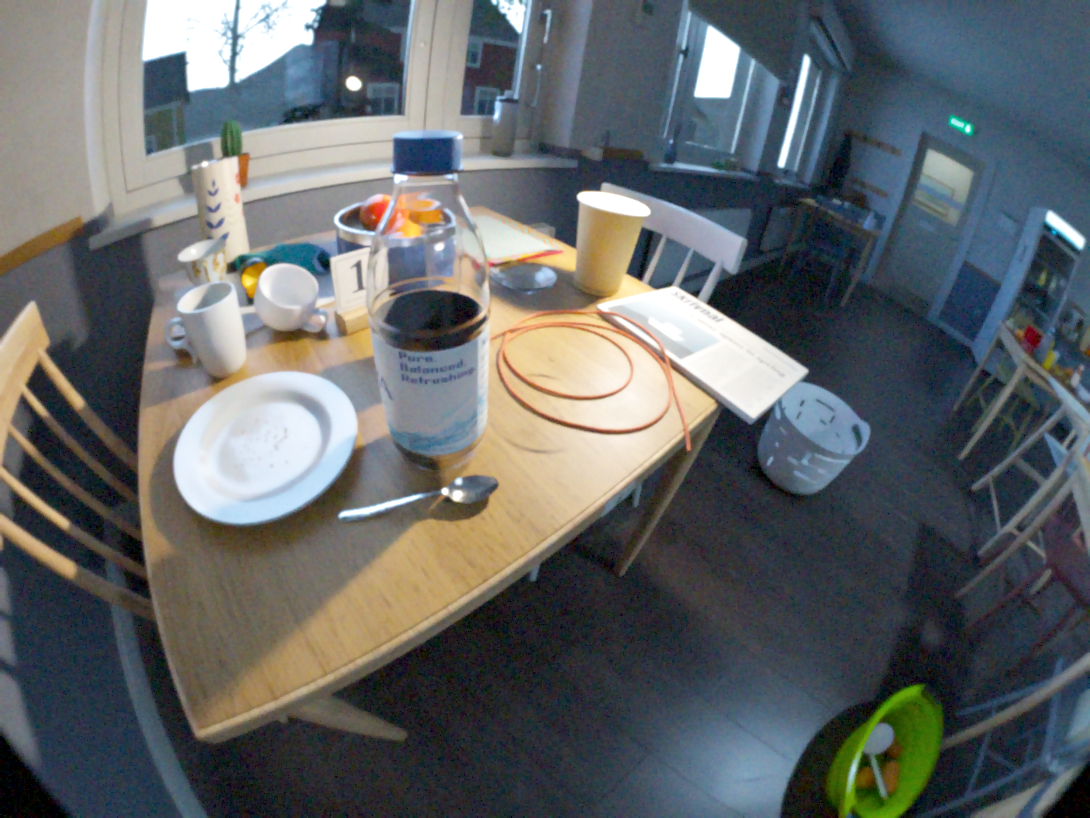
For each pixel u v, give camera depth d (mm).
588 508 331
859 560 1057
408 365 256
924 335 3076
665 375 506
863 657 761
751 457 1443
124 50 358
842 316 2906
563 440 391
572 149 1329
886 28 2010
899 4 1495
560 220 1480
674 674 777
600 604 929
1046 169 1758
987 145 2300
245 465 287
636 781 548
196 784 272
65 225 379
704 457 1418
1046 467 1524
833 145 3776
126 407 654
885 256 3820
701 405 466
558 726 657
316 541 258
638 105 1420
